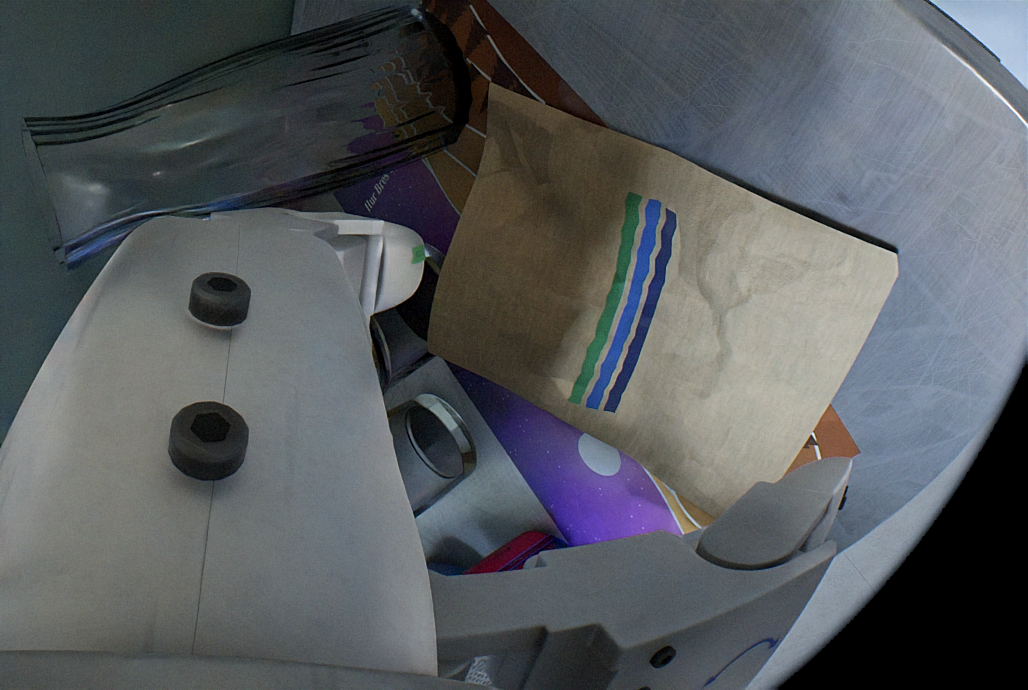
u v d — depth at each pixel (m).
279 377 0.054
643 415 0.233
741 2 0.185
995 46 0.268
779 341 0.165
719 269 0.190
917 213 0.127
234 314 0.060
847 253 0.147
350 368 0.058
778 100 0.176
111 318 0.059
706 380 0.194
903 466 0.107
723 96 0.196
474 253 0.292
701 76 0.204
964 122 0.112
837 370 0.146
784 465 0.160
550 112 0.269
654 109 0.224
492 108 0.300
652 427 0.228
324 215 0.151
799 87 0.169
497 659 0.051
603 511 0.255
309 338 0.060
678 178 0.214
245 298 0.060
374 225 0.151
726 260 0.188
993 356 0.080
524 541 0.292
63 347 0.056
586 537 0.265
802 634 0.558
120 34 0.378
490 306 0.282
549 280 0.266
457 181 0.335
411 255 0.160
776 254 0.170
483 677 0.207
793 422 0.159
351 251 0.123
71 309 0.490
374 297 0.150
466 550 0.368
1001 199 0.095
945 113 0.119
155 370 0.052
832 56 0.157
